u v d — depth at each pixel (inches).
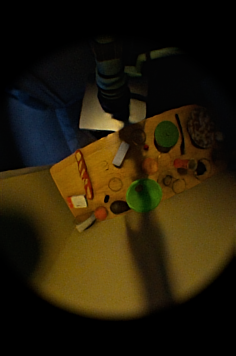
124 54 28.59
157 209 14.88
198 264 4.72
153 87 33.18
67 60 15.89
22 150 45.37
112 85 9.57
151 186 12.28
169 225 10.58
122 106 14.30
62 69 18.27
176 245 7.59
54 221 15.14
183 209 11.80
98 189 15.81
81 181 15.67
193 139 11.86
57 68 17.06
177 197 15.13
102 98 13.01
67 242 15.21
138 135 13.20
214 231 6.30
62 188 16.34
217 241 5.28
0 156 39.52
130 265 7.71
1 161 39.91
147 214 14.88
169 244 8.13
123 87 10.26
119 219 16.96
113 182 15.30
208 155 12.82
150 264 6.99
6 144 45.08
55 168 15.45
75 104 37.65
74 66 19.08
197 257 5.30
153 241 9.50
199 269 4.31
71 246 13.75
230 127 25.32
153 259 7.37
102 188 15.70
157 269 6.21
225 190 9.60
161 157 13.73
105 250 10.94
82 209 17.13
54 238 13.31
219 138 10.87
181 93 32.31
